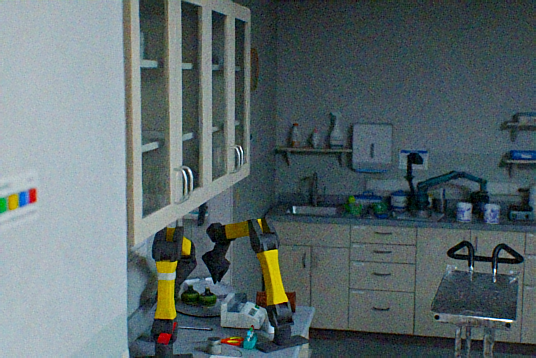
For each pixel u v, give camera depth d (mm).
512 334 5217
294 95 5842
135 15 1816
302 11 5752
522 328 5200
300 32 5774
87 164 1578
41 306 1400
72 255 1522
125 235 1808
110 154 1699
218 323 3037
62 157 1463
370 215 5430
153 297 3035
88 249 1598
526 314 5184
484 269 5193
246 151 3157
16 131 1289
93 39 1591
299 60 5802
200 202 2450
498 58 5556
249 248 5006
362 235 5307
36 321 1383
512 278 3742
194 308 3228
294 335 2906
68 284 1509
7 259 1275
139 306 2919
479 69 5587
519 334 5209
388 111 5736
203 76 2438
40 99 1370
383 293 5333
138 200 1874
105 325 1706
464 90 5624
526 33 5503
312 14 5742
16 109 1287
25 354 1348
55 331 1461
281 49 5815
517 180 5640
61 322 1485
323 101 5810
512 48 5531
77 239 1542
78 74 1523
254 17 4923
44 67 1381
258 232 2814
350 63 5739
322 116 5826
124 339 1827
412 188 5105
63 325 1494
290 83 5836
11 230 1284
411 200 5770
